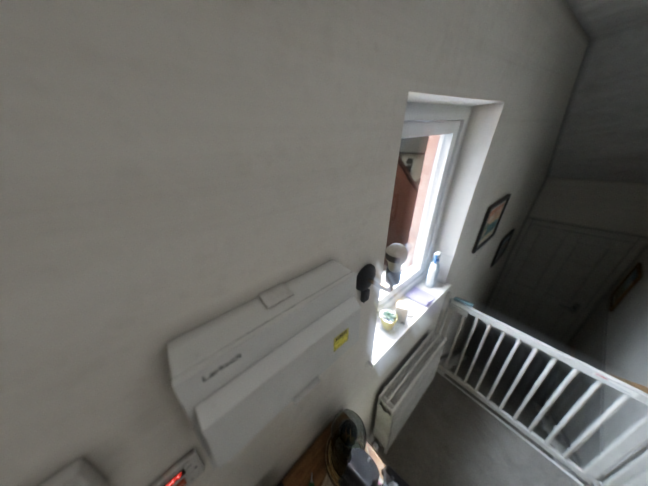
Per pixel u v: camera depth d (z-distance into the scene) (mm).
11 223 223
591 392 1172
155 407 382
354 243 609
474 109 1070
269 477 726
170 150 275
